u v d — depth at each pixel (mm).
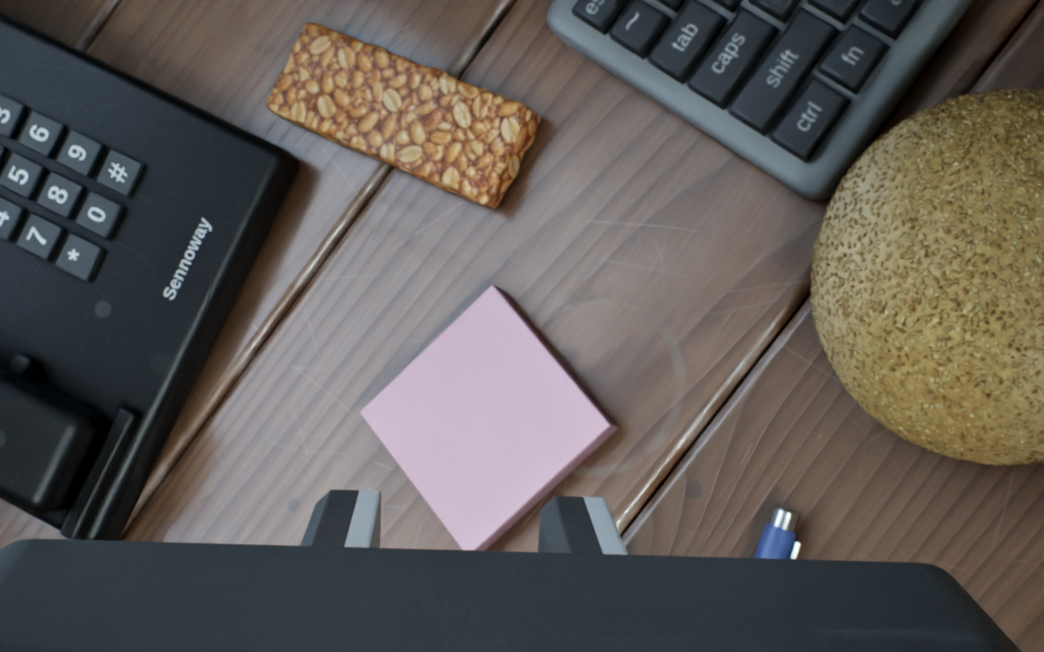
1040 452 455
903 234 455
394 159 591
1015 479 492
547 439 548
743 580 135
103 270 615
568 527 186
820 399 522
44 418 582
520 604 128
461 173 578
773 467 524
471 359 566
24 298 619
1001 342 436
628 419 548
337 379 600
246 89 643
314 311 610
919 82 528
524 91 590
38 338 618
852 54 518
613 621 125
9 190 623
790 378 527
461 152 579
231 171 609
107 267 615
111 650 117
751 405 531
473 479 557
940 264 444
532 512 556
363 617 124
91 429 591
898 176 463
